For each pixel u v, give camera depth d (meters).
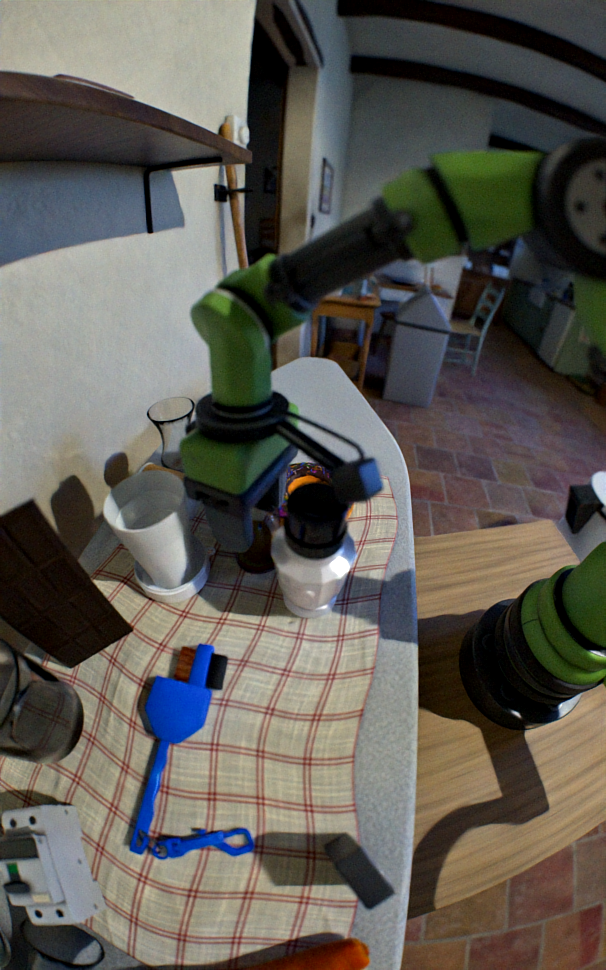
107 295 0.368
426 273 2.653
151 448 0.582
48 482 0.341
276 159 2.234
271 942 0.113
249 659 0.270
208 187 0.511
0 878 0.091
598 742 0.311
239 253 0.652
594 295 0.115
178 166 0.329
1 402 0.251
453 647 0.419
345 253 0.136
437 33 0.850
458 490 1.810
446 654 0.412
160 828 0.163
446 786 0.292
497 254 4.433
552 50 0.614
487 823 0.257
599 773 0.281
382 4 0.611
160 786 0.185
